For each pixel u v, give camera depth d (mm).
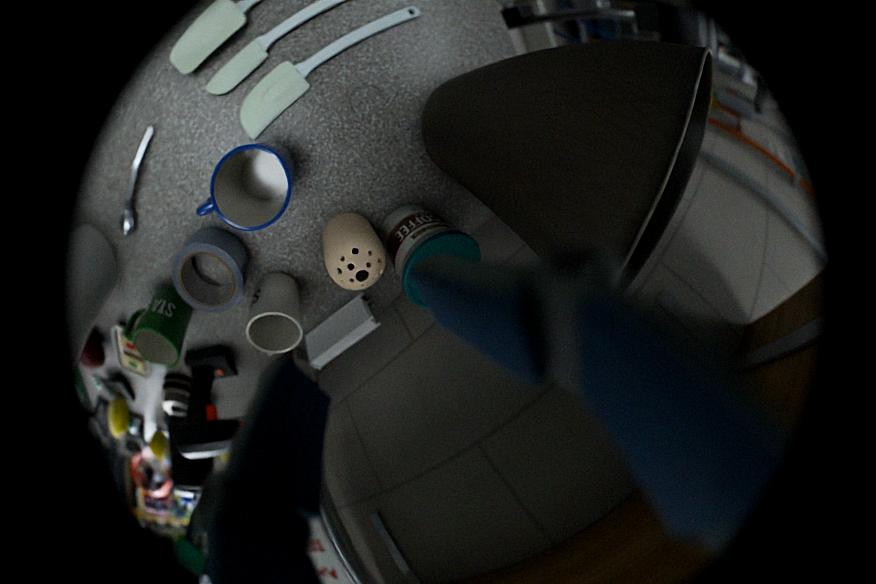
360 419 356
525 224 162
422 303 291
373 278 253
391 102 206
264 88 113
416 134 253
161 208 105
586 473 181
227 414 350
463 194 362
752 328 107
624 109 61
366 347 428
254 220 155
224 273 213
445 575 157
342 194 258
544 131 105
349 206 275
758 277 121
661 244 252
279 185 198
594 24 539
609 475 165
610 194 84
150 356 111
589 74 69
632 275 191
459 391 309
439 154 241
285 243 252
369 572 181
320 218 262
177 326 147
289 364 52
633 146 65
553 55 87
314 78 141
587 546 104
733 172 169
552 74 88
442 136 210
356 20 107
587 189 95
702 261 201
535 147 115
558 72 85
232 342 276
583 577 63
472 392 300
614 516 123
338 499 286
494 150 149
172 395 177
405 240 261
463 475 245
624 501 135
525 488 204
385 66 168
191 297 162
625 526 95
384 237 308
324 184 236
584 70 71
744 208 155
